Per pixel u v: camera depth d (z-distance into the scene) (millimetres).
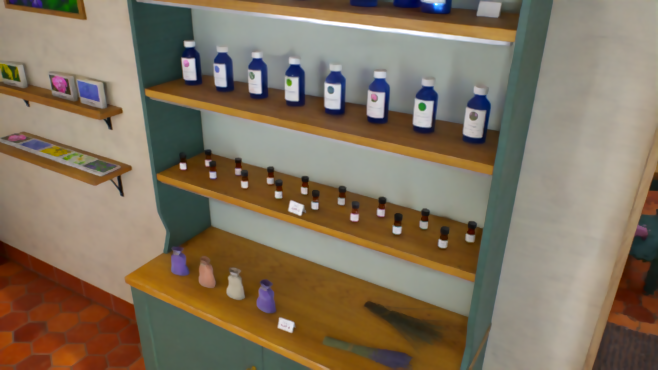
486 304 1545
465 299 1731
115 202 2572
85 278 3008
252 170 1940
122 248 2695
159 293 1835
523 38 1107
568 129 1390
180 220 2068
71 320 2909
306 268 1981
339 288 1876
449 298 1762
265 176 1896
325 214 1657
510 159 1304
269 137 1894
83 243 2873
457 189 1596
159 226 2464
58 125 2571
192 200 2101
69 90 2315
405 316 1730
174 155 1956
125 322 2904
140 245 2603
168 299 1820
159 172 1911
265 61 1777
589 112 1349
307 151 1831
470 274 1393
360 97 1646
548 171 1458
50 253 3108
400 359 1535
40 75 2491
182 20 1834
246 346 1721
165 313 1894
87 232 2809
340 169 1789
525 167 1486
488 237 1321
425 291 1801
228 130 1983
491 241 1352
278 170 1932
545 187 1479
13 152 2497
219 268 1969
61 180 2745
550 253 1545
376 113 1476
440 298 1780
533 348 1694
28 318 2919
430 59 1487
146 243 2570
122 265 2756
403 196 1702
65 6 2207
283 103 1648
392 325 1689
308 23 1640
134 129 2291
